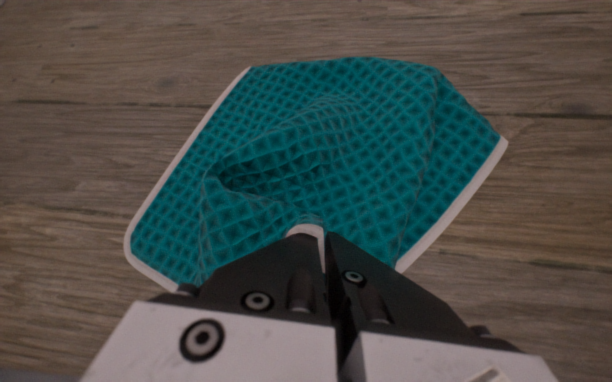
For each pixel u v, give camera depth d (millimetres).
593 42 162
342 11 202
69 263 153
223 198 111
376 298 74
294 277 77
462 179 138
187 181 160
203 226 115
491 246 127
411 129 131
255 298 62
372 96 153
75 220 163
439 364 52
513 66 163
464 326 66
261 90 175
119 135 185
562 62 160
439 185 138
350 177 137
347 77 163
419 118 132
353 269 86
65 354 134
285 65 175
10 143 196
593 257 119
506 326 114
